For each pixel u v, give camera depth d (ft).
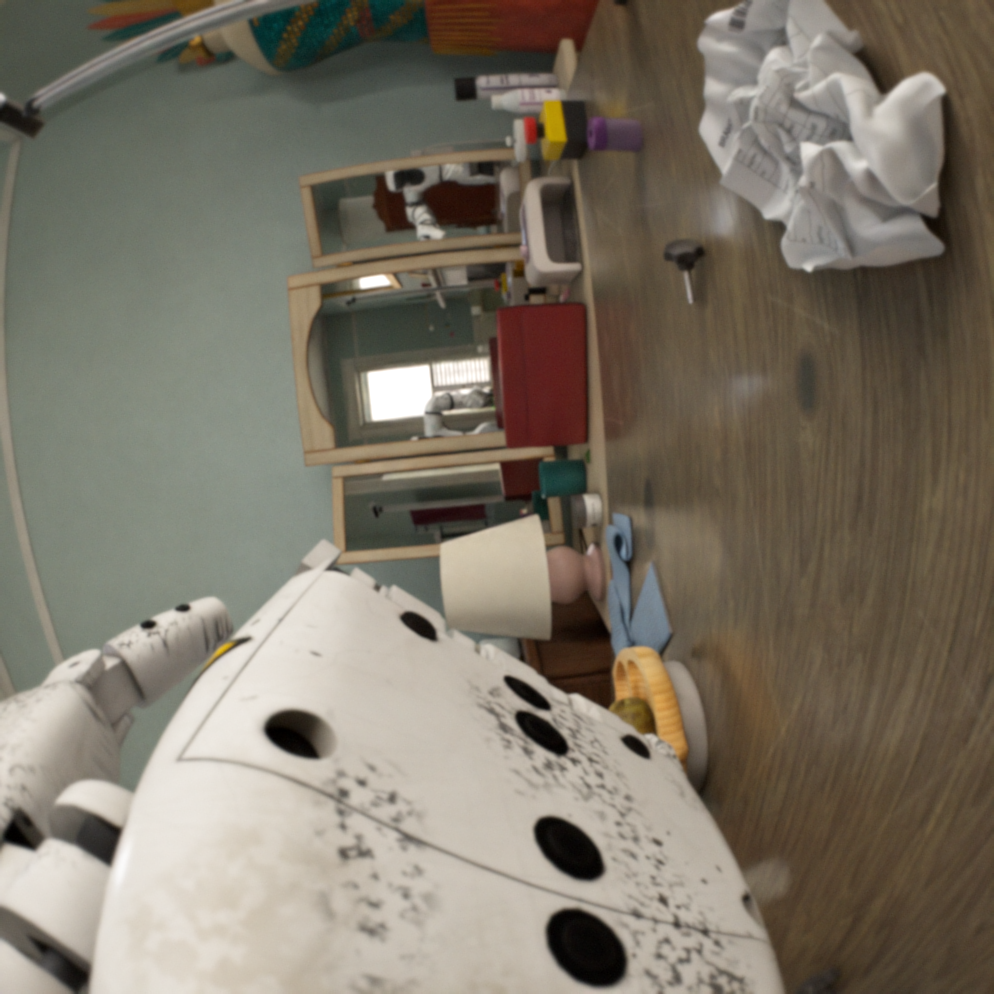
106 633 4.848
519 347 3.198
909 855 0.504
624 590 2.359
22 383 4.236
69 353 4.214
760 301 0.949
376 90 3.841
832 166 0.482
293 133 3.900
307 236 4.132
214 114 3.787
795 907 0.800
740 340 1.069
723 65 0.704
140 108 3.680
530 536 3.283
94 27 2.241
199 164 3.903
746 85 0.726
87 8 2.143
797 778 0.893
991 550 0.436
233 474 4.543
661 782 0.230
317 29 2.581
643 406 1.868
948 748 0.479
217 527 4.639
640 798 0.200
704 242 1.148
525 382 3.302
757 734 1.097
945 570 0.523
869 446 0.680
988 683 0.424
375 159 4.003
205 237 4.074
